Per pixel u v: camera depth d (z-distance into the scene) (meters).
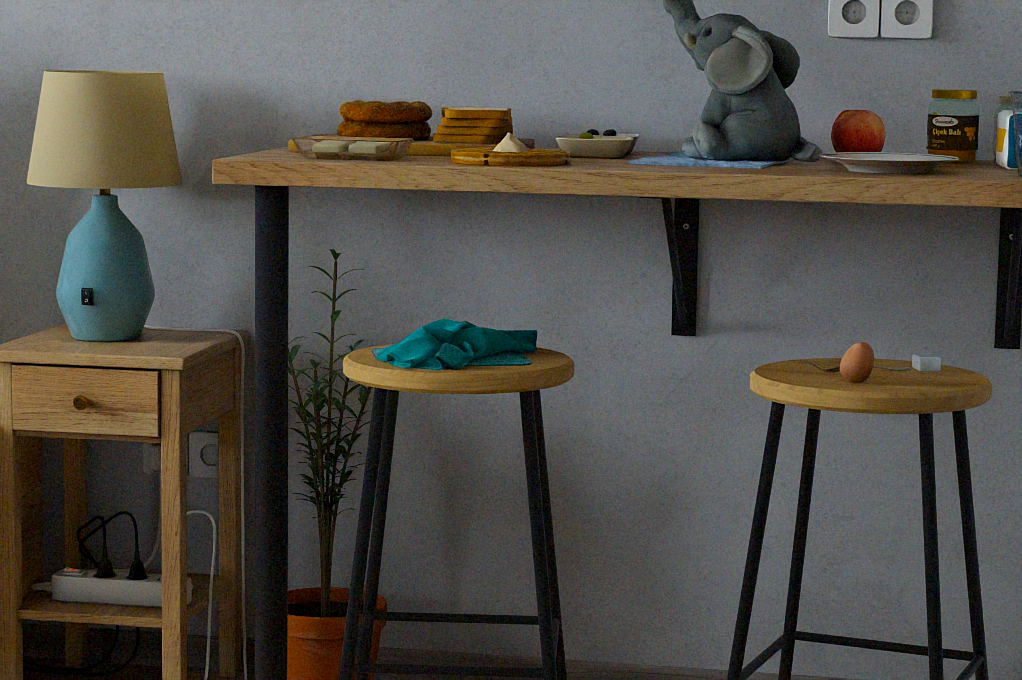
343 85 3.809
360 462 3.888
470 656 3.887
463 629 3.893
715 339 3.748
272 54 3.824
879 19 3.623
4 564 3.660
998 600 3.718
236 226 3.875
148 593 3.697
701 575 3.804
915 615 3.746
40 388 3.603
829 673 3.785
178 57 3.855
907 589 3.743
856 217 3.680
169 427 3.578
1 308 3.973
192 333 3.827
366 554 3.167
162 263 3.908
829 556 3.760
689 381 3.765
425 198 3.808
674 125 3.715
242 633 3.968
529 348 3.294
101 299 3.671
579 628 3.855
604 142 3.500
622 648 3.845
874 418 3.717
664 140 3.722
